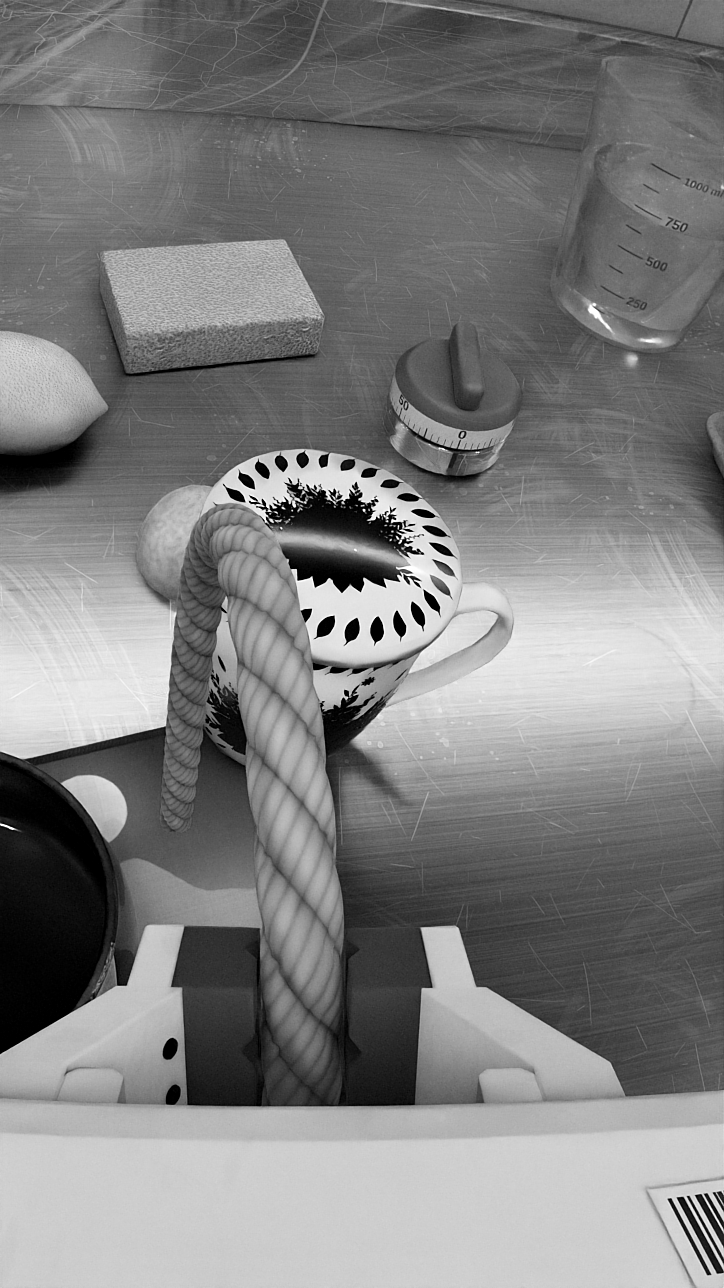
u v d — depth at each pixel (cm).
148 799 38.8
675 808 43.7
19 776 33.1
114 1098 8.8
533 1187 6.8
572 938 39.3
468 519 50.9
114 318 52.3
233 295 53.0
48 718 40.1
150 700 41.5
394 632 31.6
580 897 40.4
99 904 35.3
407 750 42.7
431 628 32.3
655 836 42.7
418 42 67.1
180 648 23.0
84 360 52.0
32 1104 7.6
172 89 66.9
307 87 68.7
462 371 48.5
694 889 41.6
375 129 72.3
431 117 72.4
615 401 59.0
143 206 61.0
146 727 40.8
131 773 39.2
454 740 43.4
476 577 48.8
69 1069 9.3
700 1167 7.0
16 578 43.5
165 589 44.2
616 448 56.5
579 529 52.2
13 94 64.7
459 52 68.2
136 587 44.6
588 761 44.2
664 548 52.7
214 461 49.7
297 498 33.7
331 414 53.3
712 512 55.2
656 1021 37.9
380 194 66.9
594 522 52.7
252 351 53.8
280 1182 6.8
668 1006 38.4
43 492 46.5
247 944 12.0
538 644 47.3
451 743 43.3
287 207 63.8
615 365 61.0
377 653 31.1
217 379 53.1
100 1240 6.2
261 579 13.4
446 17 65.7
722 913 41.2
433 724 43.7
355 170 68.2
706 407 60.7
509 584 49.0
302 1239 6.3
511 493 52.6
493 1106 7.8
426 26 66.1
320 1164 7.0
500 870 40.4
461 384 48.1
